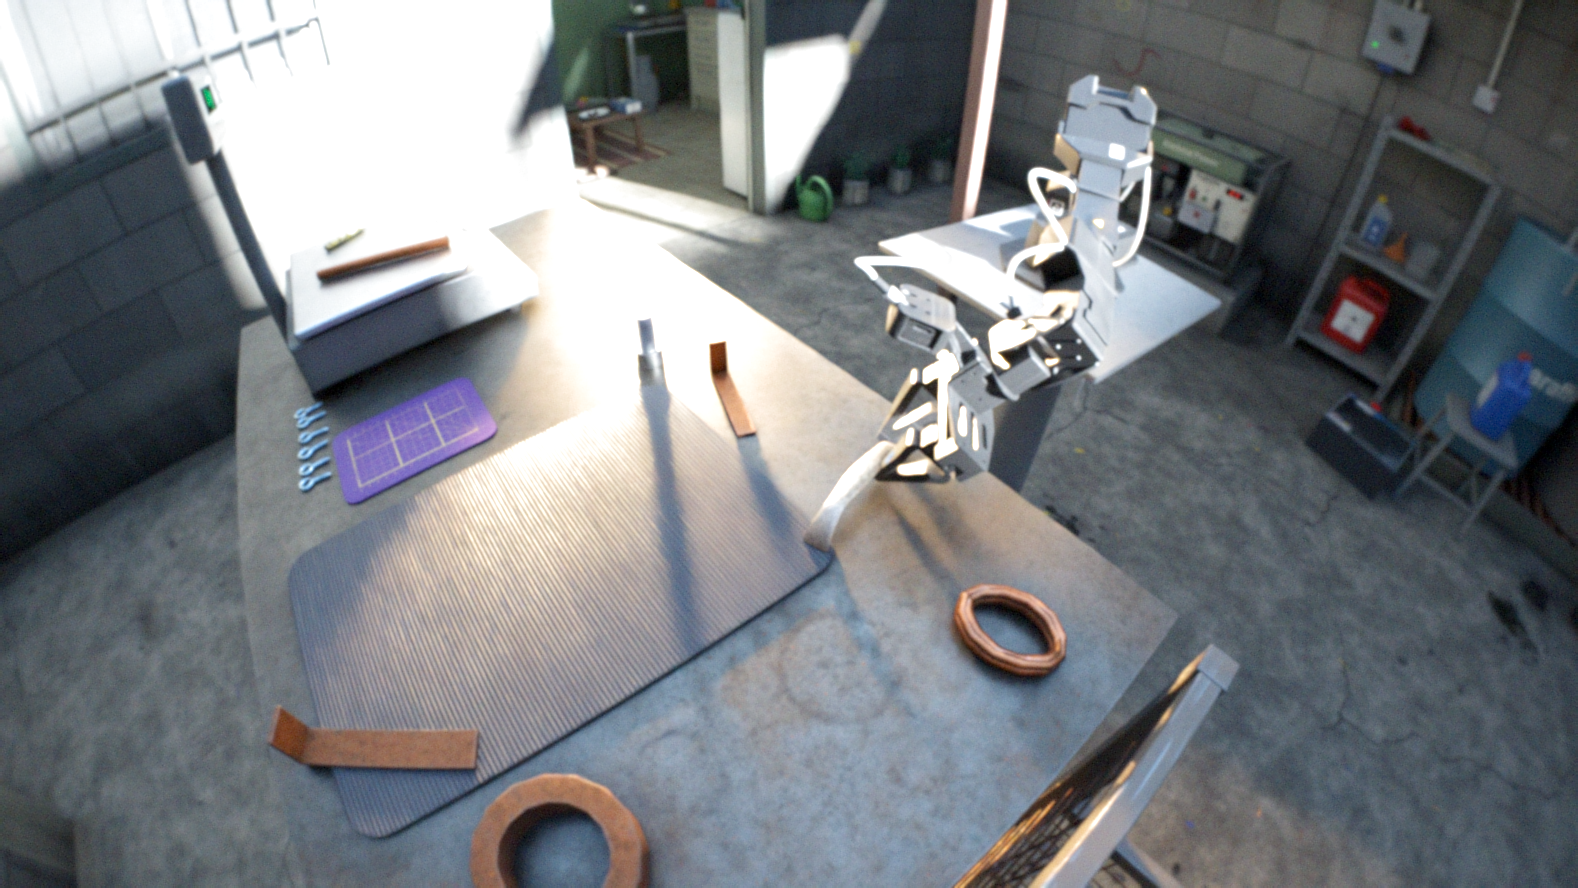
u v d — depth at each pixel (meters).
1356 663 1.171
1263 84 2.048
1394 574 1.357
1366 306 1.922
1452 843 0.779
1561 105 1.052
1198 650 1.259
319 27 1.385
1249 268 2.388
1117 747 0.478
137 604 1.265
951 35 3.008
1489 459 1.461
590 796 0.334
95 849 0.761
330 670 0.406
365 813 0.329
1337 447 1.665
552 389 0.672
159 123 1.203
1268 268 2.436
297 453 0.594
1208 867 0.891
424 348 0.740
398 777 0.352
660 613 0.463
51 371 1.237
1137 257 0.975
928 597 0.478
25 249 1.031
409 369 0.707
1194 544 1.495
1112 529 1.545
